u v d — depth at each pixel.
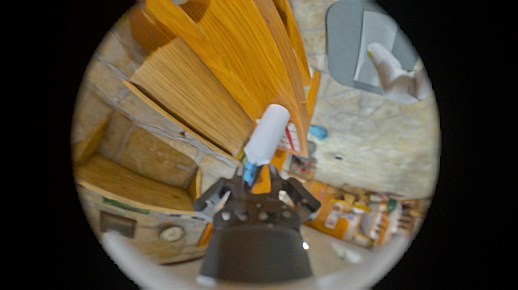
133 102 0.256
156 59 0.125
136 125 0.293
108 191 0.110
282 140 0.427
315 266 0.996
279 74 0.173
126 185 0.201
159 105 0.169
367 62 0.227
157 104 0.165
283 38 0.182
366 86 0.326
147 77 0.126
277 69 0.164
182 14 0.082
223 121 0.319
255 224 0.069
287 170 2.044
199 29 0.121
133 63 0.192
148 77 0.128
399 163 0.659
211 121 0.287
